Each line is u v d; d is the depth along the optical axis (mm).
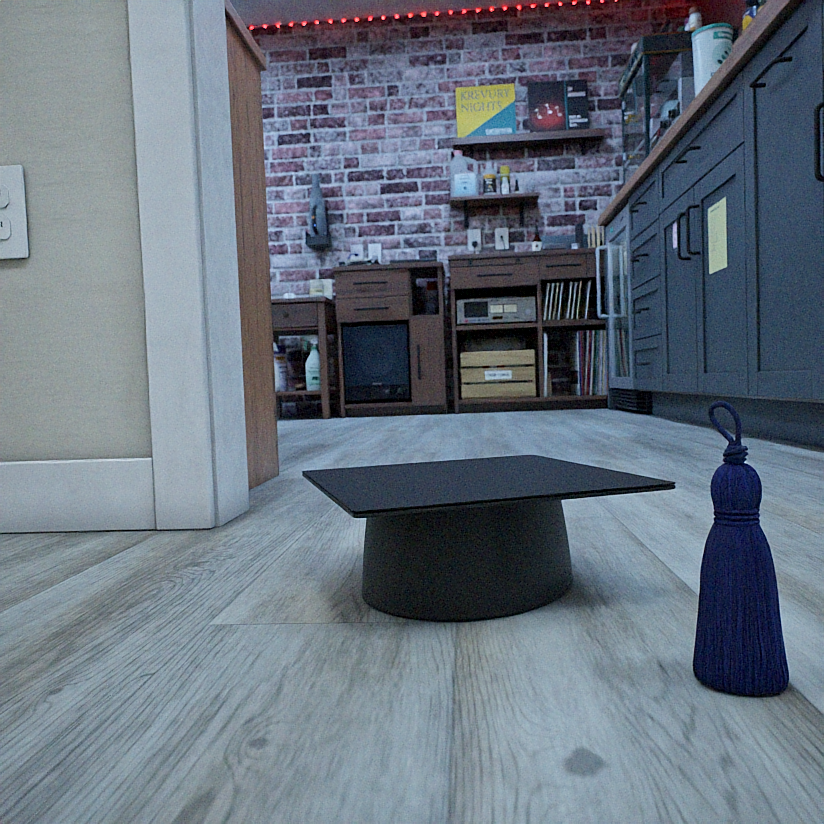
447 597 518
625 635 479
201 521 891
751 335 1696
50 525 910
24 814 301
